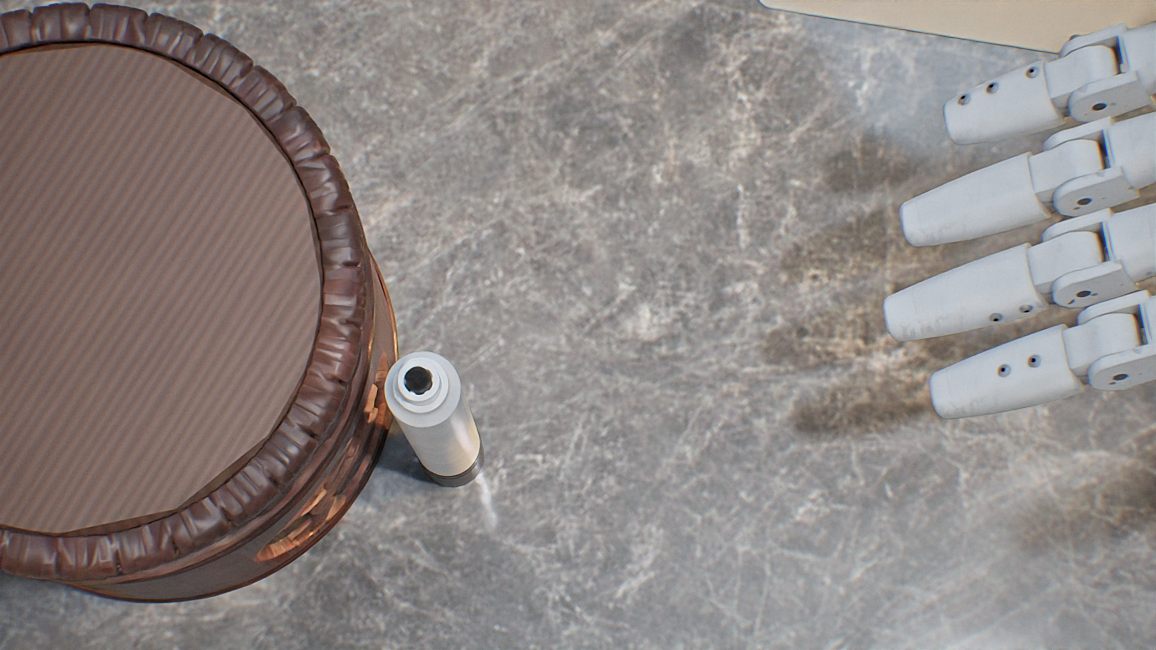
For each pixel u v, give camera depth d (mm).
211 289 585
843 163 728
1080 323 590
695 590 715
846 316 723
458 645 713
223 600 715
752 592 715
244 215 587
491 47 733
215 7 735
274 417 582
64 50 592
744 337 723
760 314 724
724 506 717
